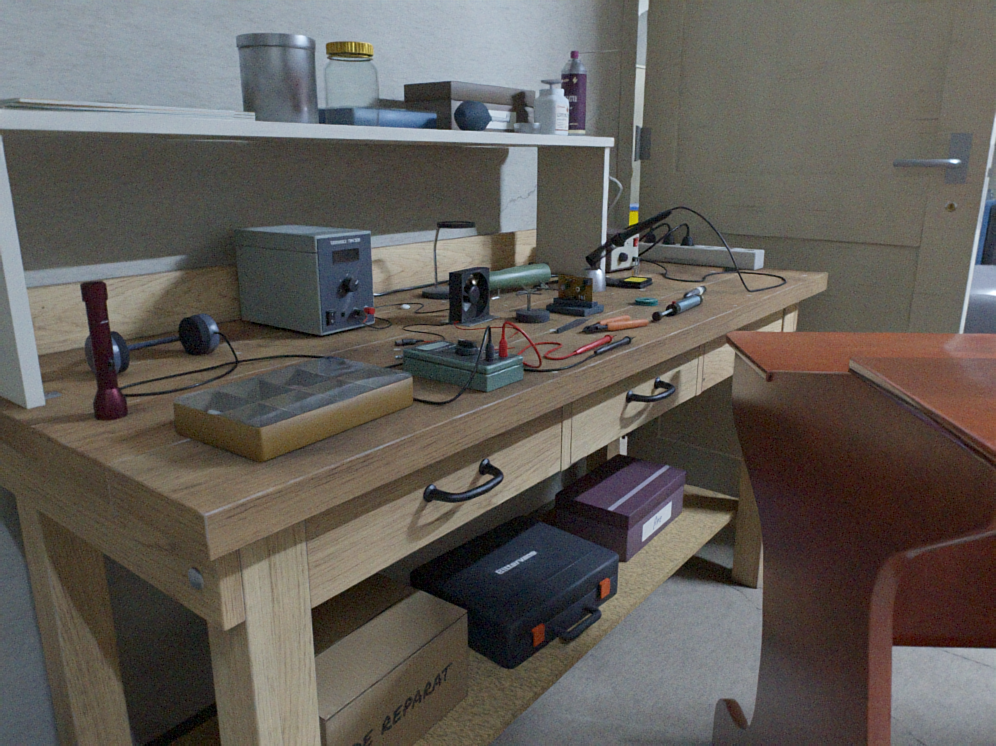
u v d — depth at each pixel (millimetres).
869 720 759
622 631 1754
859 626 779
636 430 2409
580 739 1427
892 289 1846
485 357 874
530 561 1491
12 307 769
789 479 995
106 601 1035
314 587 734
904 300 1833
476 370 859
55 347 1023
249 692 695
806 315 1995
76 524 813
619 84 2097
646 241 1987
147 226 1125
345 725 1006
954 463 609
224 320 1218
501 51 1686
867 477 765
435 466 848
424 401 819
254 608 675
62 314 1024
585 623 1392
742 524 1914
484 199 1723
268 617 689
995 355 1162
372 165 1447
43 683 1115
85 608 1013
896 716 1489
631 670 1620
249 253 1165
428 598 1240
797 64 1887
